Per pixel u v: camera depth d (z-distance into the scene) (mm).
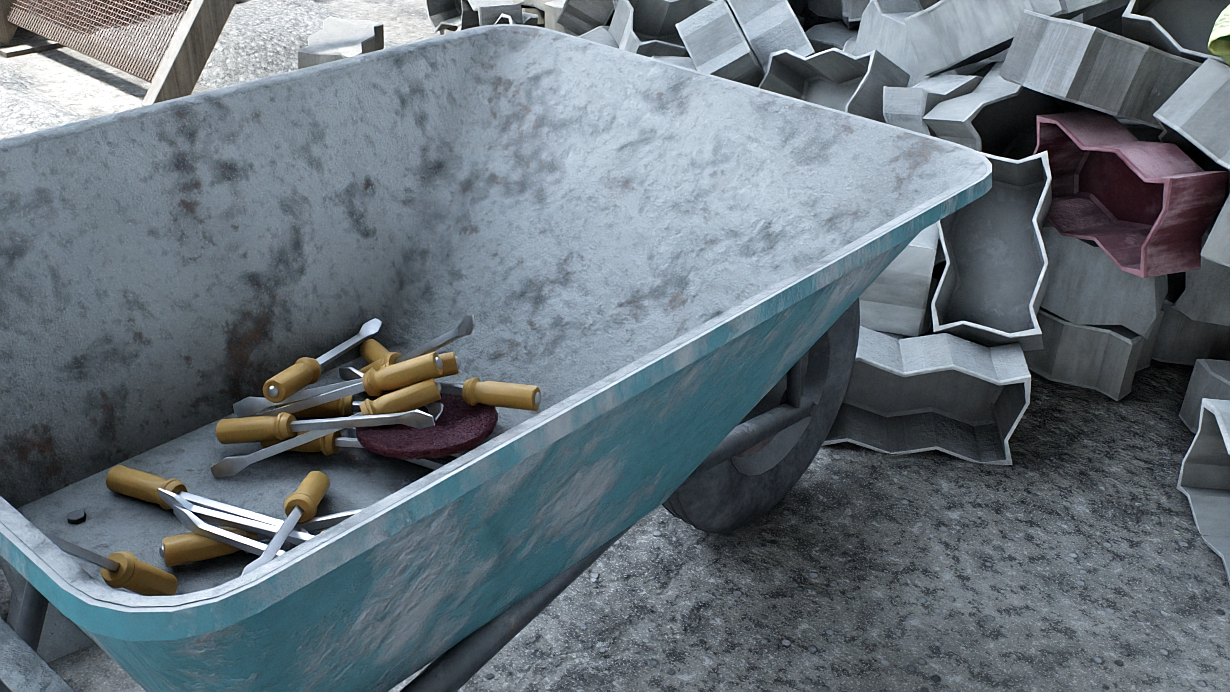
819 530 1579
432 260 1302
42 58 3205
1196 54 1835
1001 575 1513
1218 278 1844
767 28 2425
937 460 1725
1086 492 1670
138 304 1093
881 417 1812
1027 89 2006
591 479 852
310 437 1065
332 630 695
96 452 1065
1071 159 1880
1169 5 1950
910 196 1083
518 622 932
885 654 1386
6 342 1016
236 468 1057
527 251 1256
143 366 1095
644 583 1478
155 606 544
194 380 1127
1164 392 1906
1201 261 1860
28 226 1030
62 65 3160
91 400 1063
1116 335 1849
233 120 1160
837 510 1617
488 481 707
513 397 1088
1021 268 1825
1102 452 1756
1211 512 1622
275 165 1189
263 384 1175
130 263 1089
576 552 961
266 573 565
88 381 1061
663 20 2518
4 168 1018
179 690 666
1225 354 1945
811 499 1636
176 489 1011
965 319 1836
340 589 660
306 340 1208
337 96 1239
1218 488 1670
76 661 1342
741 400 999
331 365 1227
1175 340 1967
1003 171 1814
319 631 682
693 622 1422
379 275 1268
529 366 1197
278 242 1189
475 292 1265
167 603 547
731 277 1134
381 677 824
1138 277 1797
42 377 1035
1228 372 1757
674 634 1403
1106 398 1886
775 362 992
